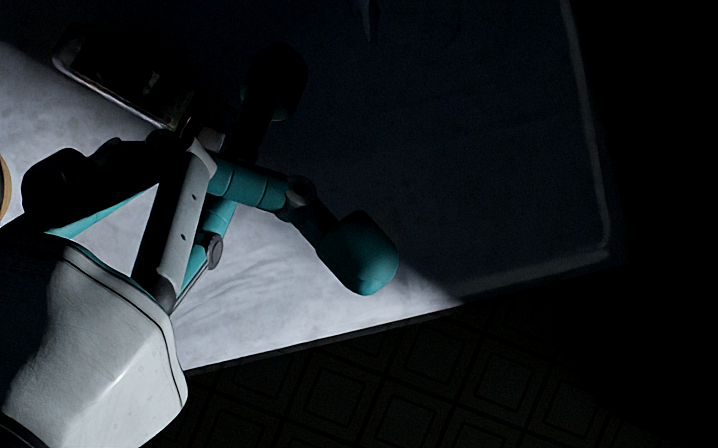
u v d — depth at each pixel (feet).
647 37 4.767
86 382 1.331
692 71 4.784
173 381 1.438
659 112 4.777
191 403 4.669
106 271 1.378
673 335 4.084
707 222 4.460
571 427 4.779
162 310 1.390
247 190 1.646
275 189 1.654
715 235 4.450
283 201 1.659
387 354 4.720
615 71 4.761
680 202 4.580
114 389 1.350
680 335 4.026
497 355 4.751
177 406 1.460
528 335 4.758
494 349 4.750
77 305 1.344
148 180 1.595
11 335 1.326
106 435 1.370
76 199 1.529
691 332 3.949
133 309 1.367
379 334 4.716
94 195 1.541
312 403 4.703
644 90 4.771
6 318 1.333
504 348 4.752
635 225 4.780
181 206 1.515
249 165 1.657
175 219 1.493
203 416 4.674
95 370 1.337
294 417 4.699
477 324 4.743
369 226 1.663
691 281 4.430
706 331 3.838
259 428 4.690
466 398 4.746
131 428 1.404
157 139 1.617
